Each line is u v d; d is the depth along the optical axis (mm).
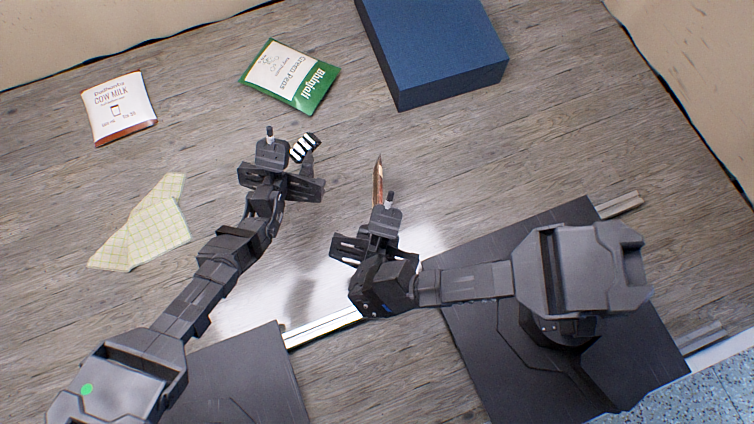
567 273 474
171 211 985
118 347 491
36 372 891
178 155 1040
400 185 1006
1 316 928
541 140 1035
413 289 598
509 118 1055
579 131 1041
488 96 1076
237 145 1046
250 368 852
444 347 893
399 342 898
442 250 956
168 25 1120
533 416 817
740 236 954
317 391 871
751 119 906
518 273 513
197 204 1000
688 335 862
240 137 1052
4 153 1050
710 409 1683
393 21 1037
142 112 1044
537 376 838
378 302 637
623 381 782
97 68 1122
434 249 957
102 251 960
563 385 832
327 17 1160
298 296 931
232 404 824
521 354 843
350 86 1091
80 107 1087
